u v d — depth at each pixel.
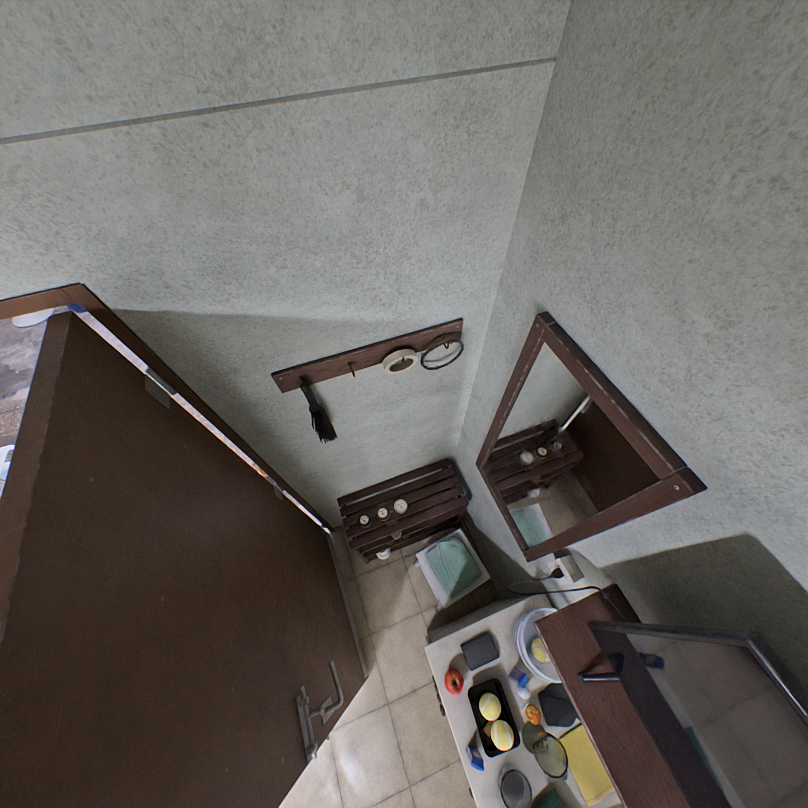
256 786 0.579
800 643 0.460
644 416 0.585
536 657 1.099
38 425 0.434
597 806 0.947
